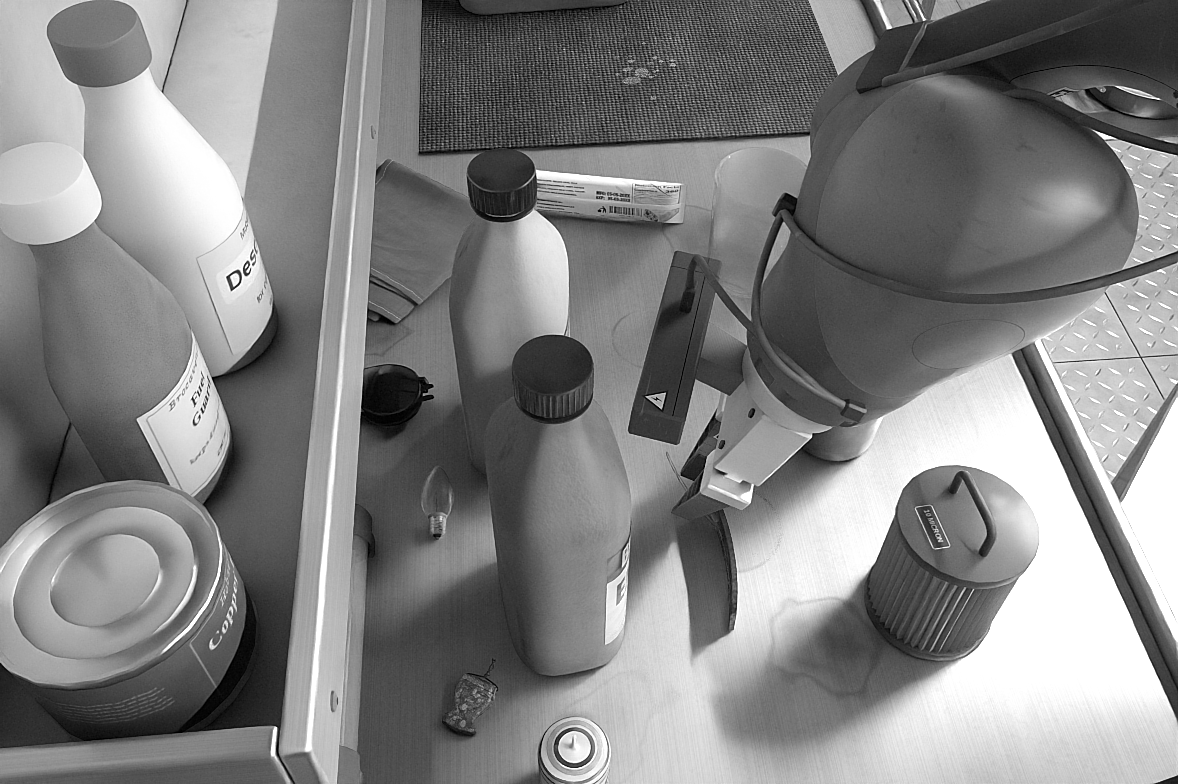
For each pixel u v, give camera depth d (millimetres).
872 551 738
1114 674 682
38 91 489
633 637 696
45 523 396
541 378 519
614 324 873
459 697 662
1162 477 973
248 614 415
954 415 814
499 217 625
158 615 372
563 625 623
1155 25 445
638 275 909
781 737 655
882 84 501
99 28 399
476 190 613
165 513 398
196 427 439
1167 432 1006
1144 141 432
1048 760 647
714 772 641
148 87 420
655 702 668
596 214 949
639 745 651
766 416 613
